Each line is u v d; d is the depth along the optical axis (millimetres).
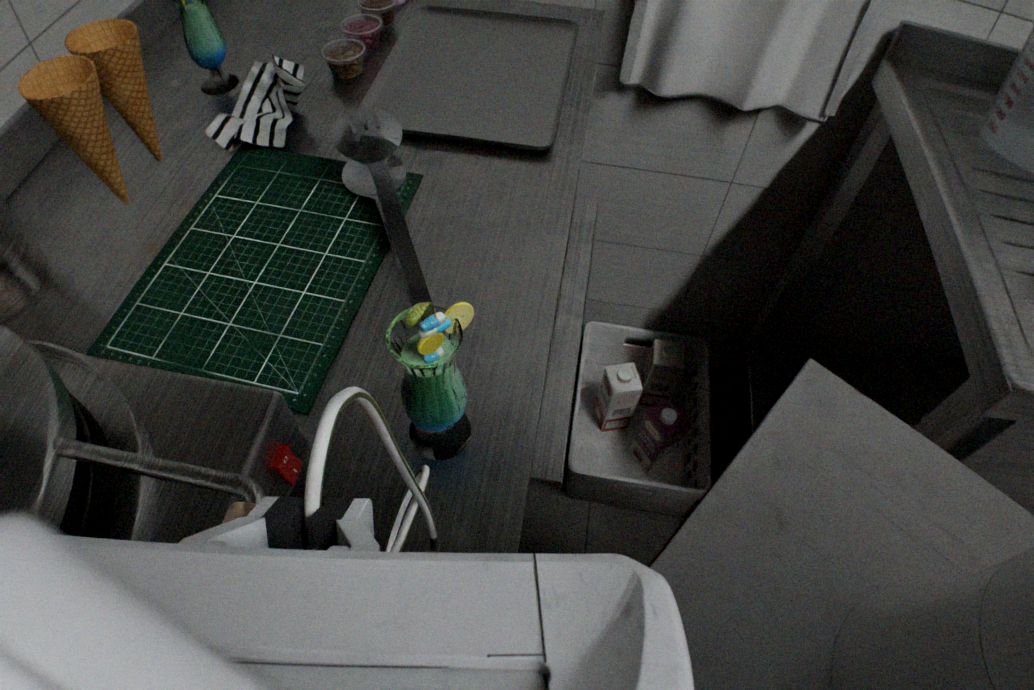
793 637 414
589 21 862
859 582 437
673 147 1085
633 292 1419
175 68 770
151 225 599
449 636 114
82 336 518
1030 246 639
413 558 141
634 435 1477
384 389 499
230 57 785
